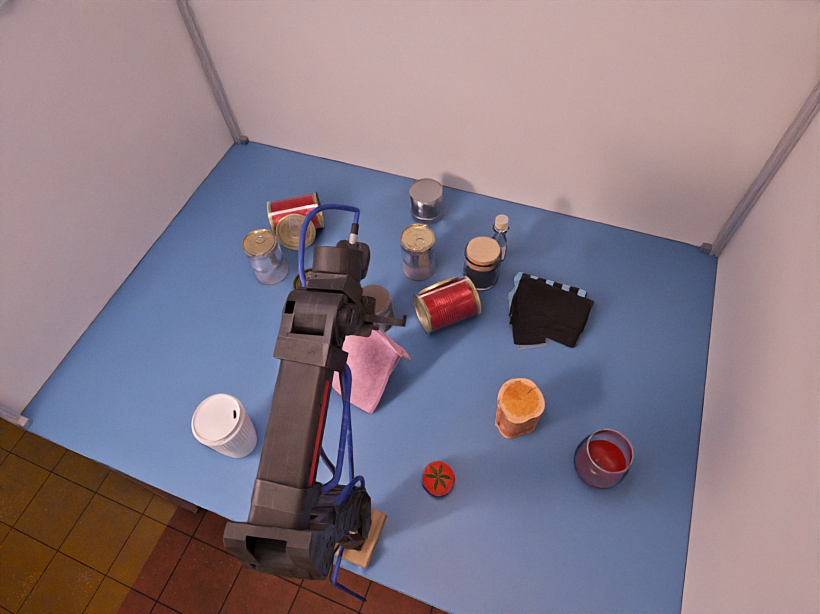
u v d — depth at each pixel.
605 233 1.254
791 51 0.830
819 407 0.621
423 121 1.216
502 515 0.931
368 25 1.066
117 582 1.670
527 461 0.979
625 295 1.159
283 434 0.543
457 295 1.081
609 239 1.244
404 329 1.142
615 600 0.852
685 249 1.217
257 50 1.220
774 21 0.806
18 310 1.015
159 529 1.750
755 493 0.714
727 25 0.834
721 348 1.009
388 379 1.082
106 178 1.124
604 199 1.210
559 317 1.113
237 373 1.106
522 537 0.910
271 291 1.214
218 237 1.309
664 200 1.152
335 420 1.041
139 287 1.239
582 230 1.262
